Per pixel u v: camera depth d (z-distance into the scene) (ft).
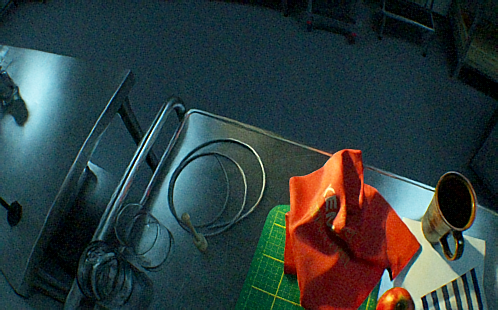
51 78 2.419
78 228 3.892
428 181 4.630
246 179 1.795
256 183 1.775
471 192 1.235
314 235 1.501
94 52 7.471
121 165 5.460
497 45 5.349
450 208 1.401
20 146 2.036
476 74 5.766
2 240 1.596
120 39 7.553
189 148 1.945
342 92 5.779
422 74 5.863
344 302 1.365
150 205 1.769
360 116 5.454
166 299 1.480
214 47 6.806
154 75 6.581
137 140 2.748
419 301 1.283
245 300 1.443
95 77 2.292
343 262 1.438
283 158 1.839
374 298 1.359
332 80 5.957
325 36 6.659
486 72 4.945
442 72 5.858
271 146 1.889
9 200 1.770
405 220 1.547
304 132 5.402
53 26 8.974
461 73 5.809
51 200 1.735
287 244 1.556
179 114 2.088
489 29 5.838
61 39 8.295
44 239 1.664
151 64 6.792
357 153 1.739
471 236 1.412
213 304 1.453
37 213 1.692
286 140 1.891
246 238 1.618
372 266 1.427
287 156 1.843
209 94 6.084
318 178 1.739
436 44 6.347
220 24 7.240
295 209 1.607
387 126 5.284
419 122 5.251
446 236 1.283
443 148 4.903
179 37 7.174
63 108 2.168
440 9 6.459
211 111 5.857
